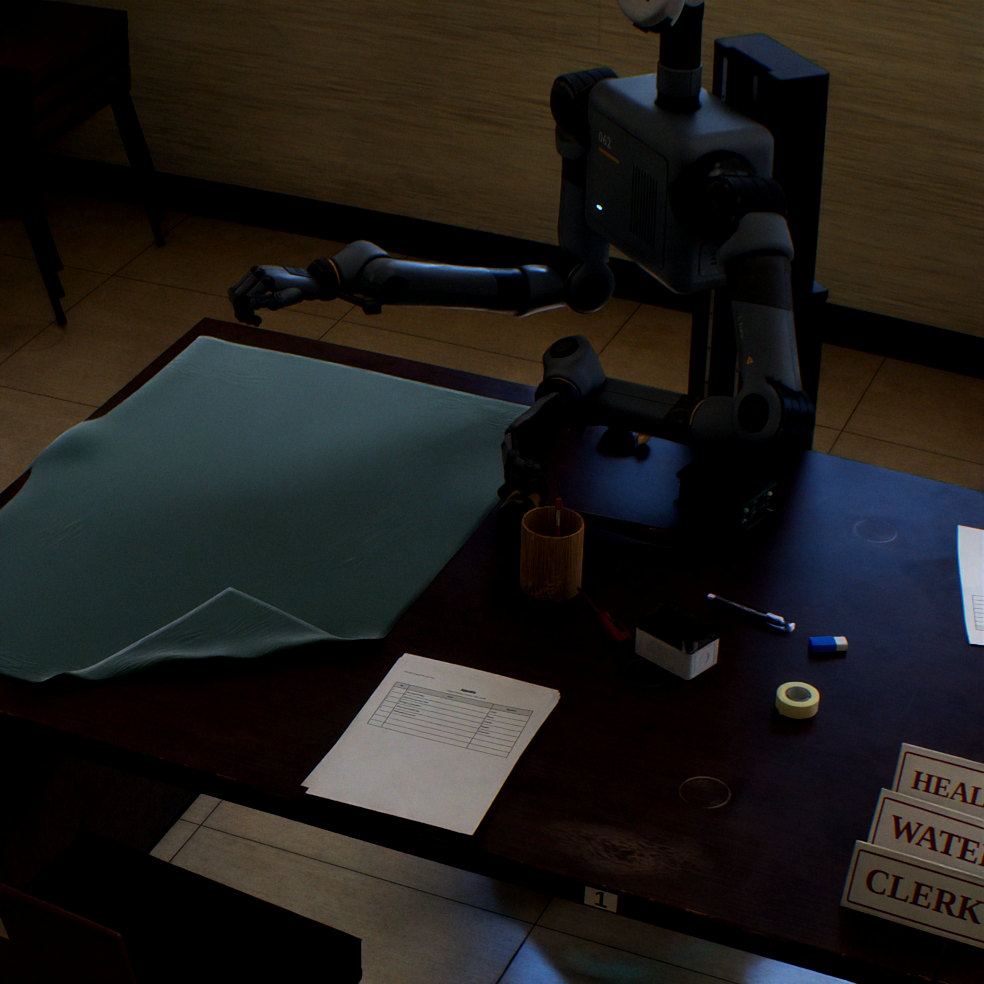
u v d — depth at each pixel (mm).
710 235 3319
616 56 5422
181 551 3450
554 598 3310
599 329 5623
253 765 3041
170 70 6017
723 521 3467
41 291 5880
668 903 2796
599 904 2841
